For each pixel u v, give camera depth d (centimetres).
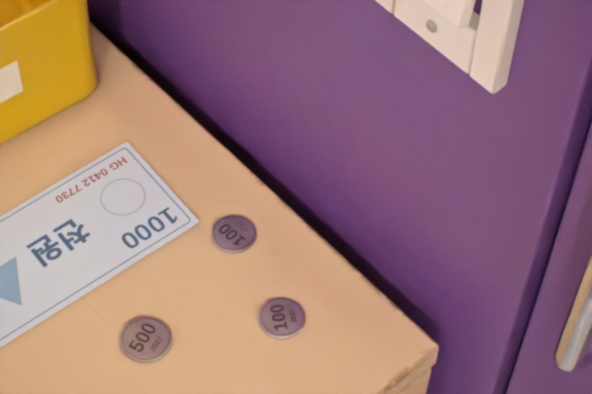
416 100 61.6
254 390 67.2
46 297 69.8
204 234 72.5
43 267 70.9
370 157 68.0
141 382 67.3
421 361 68.4
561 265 60.4
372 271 75.2
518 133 56.7
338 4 62.2
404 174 66.3
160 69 82.5
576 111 52.8
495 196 60.9
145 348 68.2
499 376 70.8
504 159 58.6
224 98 77.6
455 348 72.4
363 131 67.1
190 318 69.5
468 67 55.3
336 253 72.0
